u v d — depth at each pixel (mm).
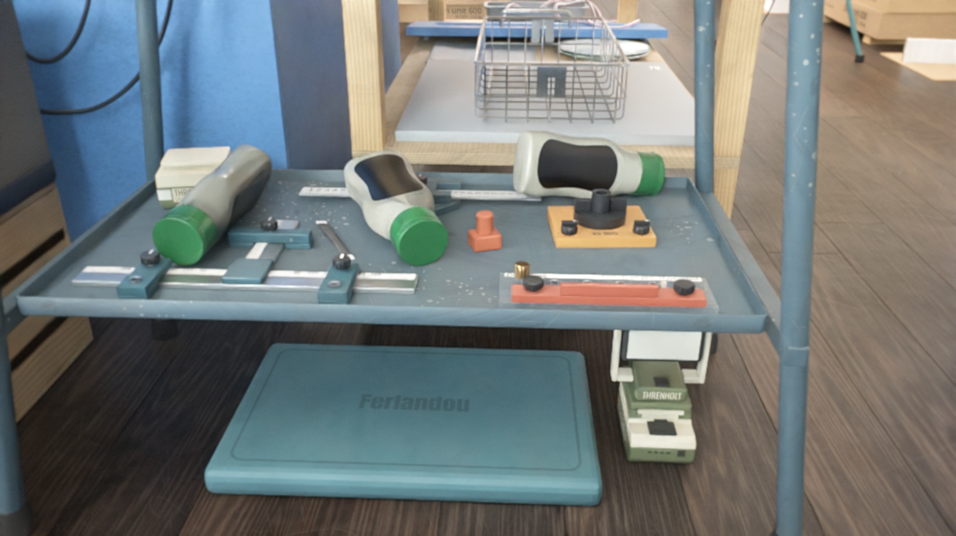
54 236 1092
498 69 1570
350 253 868
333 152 1460
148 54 1006
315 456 909
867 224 1605
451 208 982
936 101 2466
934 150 2033
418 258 840
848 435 1003
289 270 838
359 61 1122
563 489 873
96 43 1094
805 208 660
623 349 950
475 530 855
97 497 900
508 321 737
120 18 1078
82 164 1172
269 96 1114
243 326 1238
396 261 858
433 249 841
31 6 1077
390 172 913
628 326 733
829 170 1896
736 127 1138
